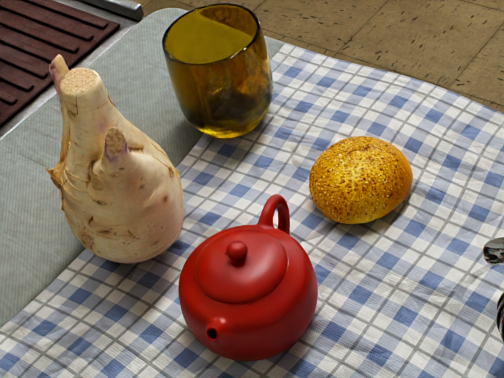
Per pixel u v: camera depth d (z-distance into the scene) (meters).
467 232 0.625
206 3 2.488
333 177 0.639
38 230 0.707
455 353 0.563
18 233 0.709
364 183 0.631
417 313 0.588
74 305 0.646
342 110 0.735
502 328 0.514
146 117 0.777
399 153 0.655
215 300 0.557
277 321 0.551
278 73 0.781
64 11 0.943
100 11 0.947
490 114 0.699
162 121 0.769
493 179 0.654
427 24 2.244
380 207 0.633
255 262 0.561
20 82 0.872
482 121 0.695
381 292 0.605
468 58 2.128
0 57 0.908
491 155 0.670
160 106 0.783
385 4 2.332
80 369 0.608
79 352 0.618
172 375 0.591
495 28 2.184
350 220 0.638
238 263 0.562
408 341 0.575
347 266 0.625
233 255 0.556
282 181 0.693
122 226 0.600
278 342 0.561
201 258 0.576
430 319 0.583
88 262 0.672
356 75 0.760
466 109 0.707
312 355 0.581
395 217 0.647
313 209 0.667
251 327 0.549
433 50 2.172
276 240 0.576
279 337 0.558
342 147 0.655
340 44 2.255
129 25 0.919
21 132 0.795
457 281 0.599
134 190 0.588
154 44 0.847
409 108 0.721
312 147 0.712
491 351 0.559
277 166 0.705
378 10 2.320
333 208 0.639
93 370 0.605
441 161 0.676
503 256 0.477
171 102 0.784
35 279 0.673
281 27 2.349
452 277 0.602
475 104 0.709
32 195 0.736
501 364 0.552
